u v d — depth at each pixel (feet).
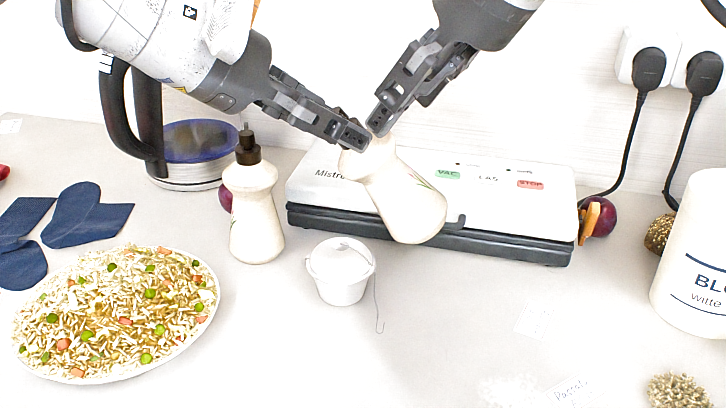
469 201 2.525
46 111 3.799
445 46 1.585
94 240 2.679
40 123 3.716
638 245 2.727
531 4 1.493
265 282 2.480
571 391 2.024
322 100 1.760
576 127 3.029
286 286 2.460
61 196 2.999
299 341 2.204
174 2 1.483
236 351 2.160
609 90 2.896
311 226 2.740
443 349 2.179
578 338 2.235
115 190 3.071
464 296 2.422
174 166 2.969
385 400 1.986
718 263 2.082
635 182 3.106
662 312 2.319
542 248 2.517
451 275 2.532
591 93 2.924
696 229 2.100
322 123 1.675
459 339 2.222
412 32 2.978
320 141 2.980
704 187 2.121
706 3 1.114
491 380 2.063
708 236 2.068
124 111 2.707
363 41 3.063
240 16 1.440
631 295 2.441
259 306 2.358
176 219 2.858
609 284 2.496
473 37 1.552
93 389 2.013
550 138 3.092
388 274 2.532
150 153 2.897
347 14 3.010
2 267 2.517
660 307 2.325
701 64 2.513
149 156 2.897
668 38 2.568
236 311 2.333
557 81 2.933
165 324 2.106
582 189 3.134
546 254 2.516
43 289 2.199
